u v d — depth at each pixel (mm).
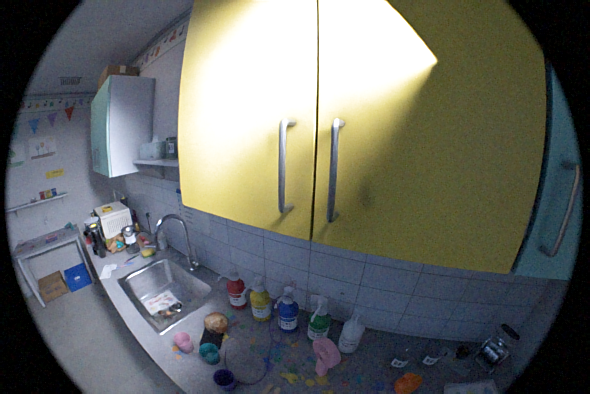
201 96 375
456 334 518
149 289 972
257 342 638
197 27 342
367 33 213
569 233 117
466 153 197
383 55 215
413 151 233
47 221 1239
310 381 476
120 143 906
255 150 342
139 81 903
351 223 296
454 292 511
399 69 211
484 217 198
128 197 1574
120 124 876
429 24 168
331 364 429
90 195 1816
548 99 113
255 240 848
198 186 435
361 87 242
